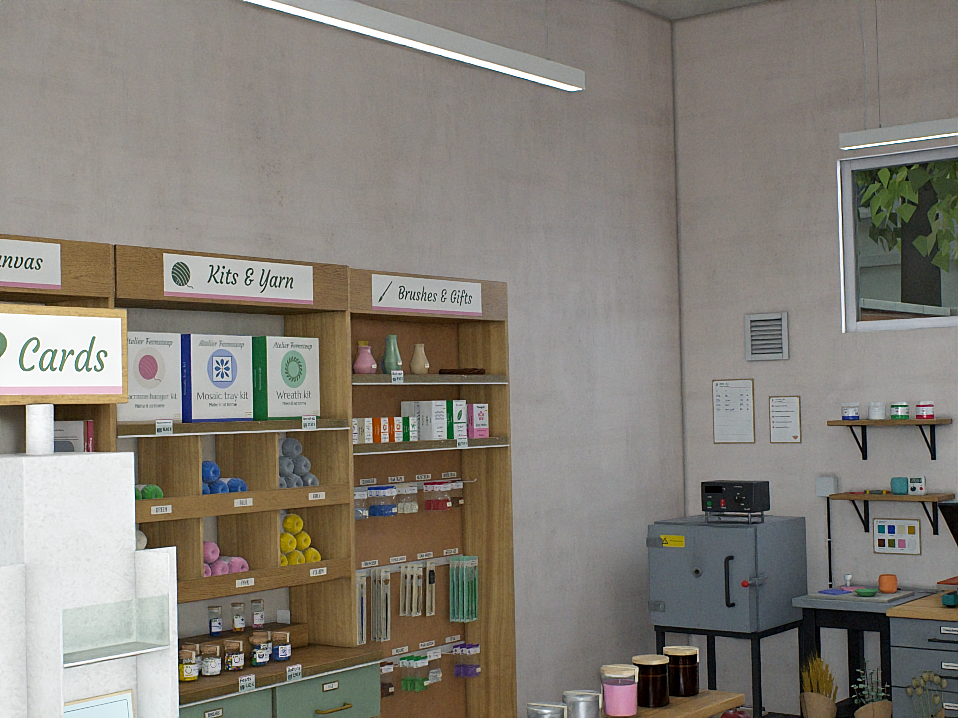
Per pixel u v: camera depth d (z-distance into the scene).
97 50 4.495
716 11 7.160
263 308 4.720
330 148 5.308
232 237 4.911
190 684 4.267
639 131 7.027
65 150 4.387
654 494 7.009
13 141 4.243
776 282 6.952
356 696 4.695
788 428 6.901
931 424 6.444
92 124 4.470
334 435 4.924
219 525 4.787
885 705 4.640
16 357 1.450
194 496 4.345
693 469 7.212
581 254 6.586
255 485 4.687
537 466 6.255
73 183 4.406
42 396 1.474
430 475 5.673
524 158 6.265
